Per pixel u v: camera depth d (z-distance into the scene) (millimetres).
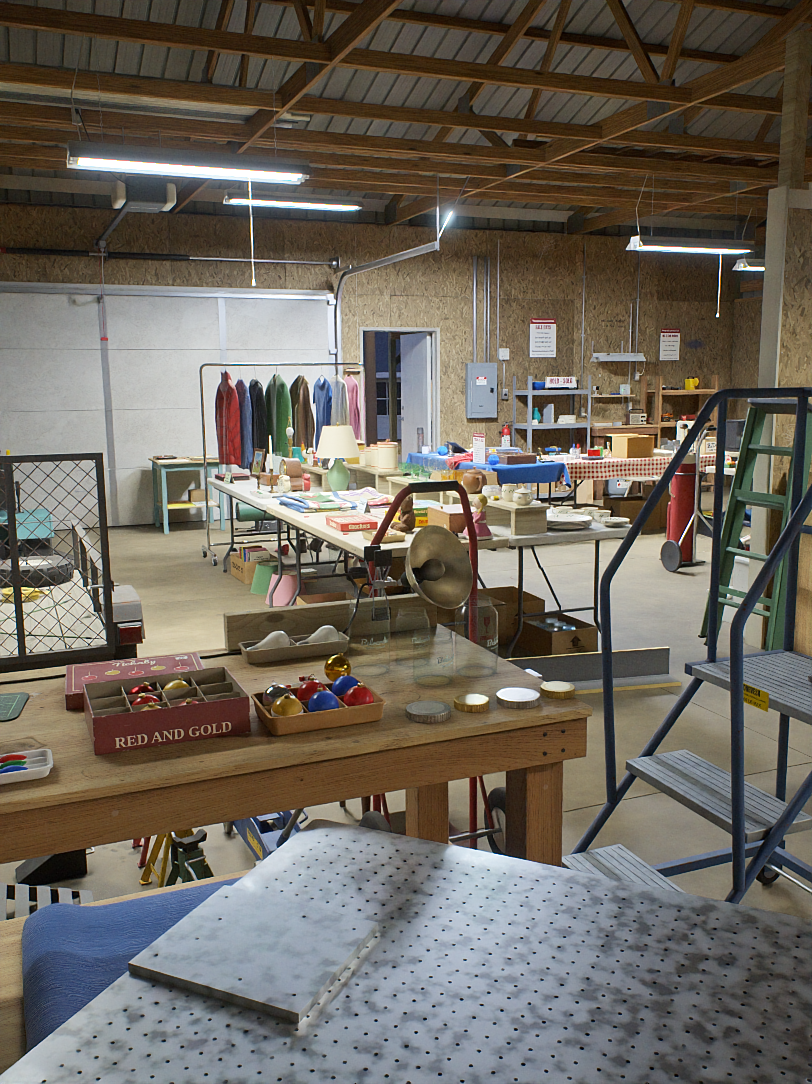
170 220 10101
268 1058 1062
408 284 11189
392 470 6542
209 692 1940
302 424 8268
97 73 6186
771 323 5212
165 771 1659
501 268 11602
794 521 2125
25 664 4029
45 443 9896
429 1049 1073
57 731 1856
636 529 2571
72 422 9963
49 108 6465
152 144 7343
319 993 1158
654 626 5980
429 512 5025
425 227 11164
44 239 9680
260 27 7965
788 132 5067
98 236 9863
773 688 2505
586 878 1430
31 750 1703
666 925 1308
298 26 8011
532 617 5643
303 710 1865
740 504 5305
